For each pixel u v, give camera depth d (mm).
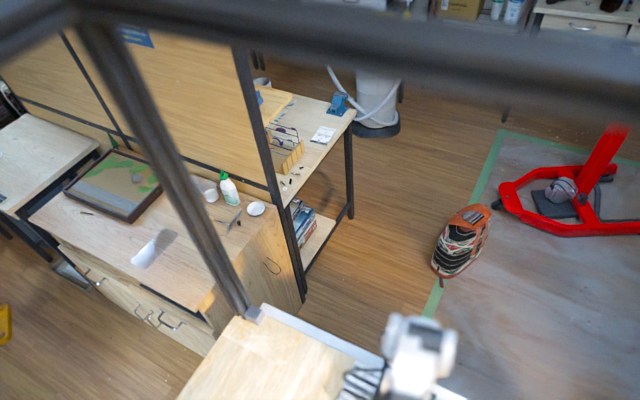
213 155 1348
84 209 1433
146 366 1820
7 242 2379
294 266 1685
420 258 2053
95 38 480
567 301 1837
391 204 2299
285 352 1032
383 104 2488
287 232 1511
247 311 1076
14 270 2240
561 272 1932
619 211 2127
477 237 1779
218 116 1171
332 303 1937
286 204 1426
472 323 1811
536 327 1774
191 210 740
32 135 1805
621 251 1975
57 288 2137
